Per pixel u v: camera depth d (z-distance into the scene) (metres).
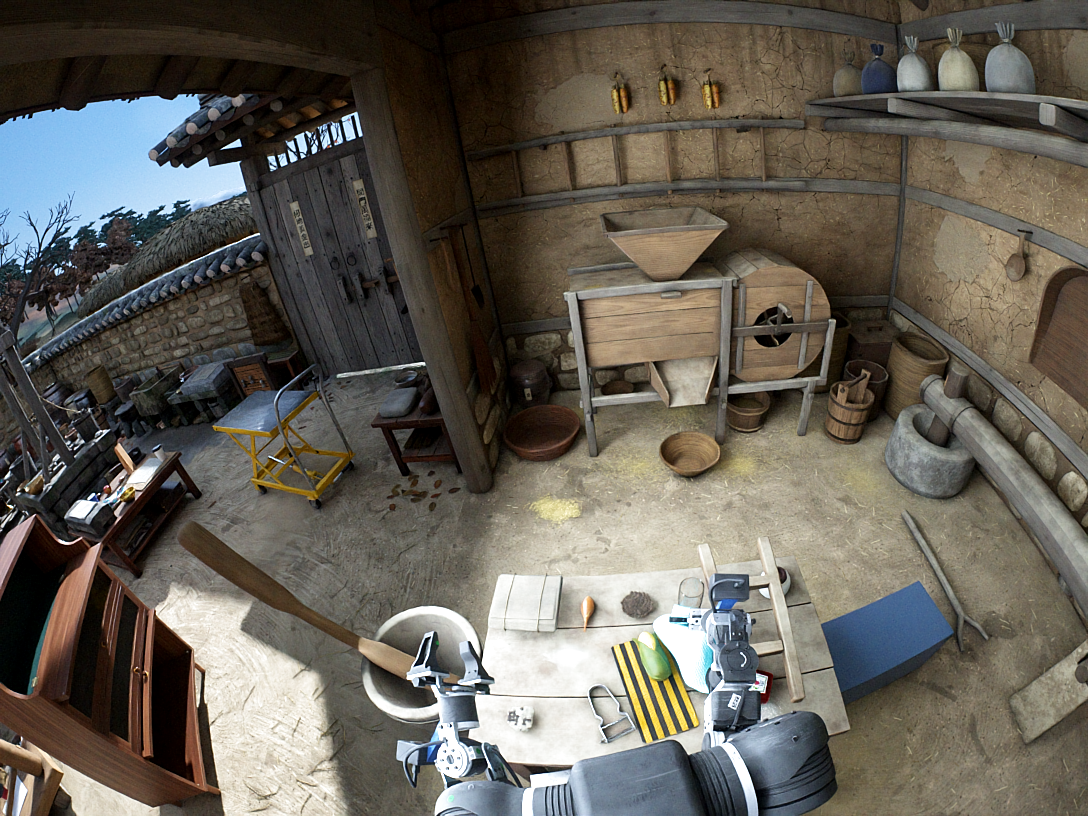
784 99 2.032
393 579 1.999
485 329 2.766
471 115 2.262
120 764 0.661
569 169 2.345
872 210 2.325
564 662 0.990
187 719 1.159
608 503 2.252
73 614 0.792
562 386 3.254
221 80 1.187
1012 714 0.775
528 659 1.010
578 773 0.298
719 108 2.129
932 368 1.989
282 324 3.871
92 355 4.337
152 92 0.893
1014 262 1.325
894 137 2.014
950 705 0.947
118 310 3.812
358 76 1.303
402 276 1.786
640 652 0.954
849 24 1.644
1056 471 1.194
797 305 2.025
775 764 0.280
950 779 0.721
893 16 1.535
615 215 2.310
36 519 0.887
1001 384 1.603
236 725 1.289
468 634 1.133
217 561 0.875
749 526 1.949
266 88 1.508
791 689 0.705
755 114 2.117
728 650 0.577
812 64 1.868
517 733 0.840
